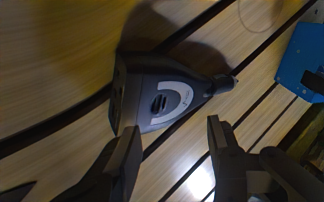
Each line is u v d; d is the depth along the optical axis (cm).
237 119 31.1
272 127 39.8
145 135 21.4
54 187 18.3
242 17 23.8
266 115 36.3
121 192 9.6
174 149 24.9
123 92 14.9
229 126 13.4
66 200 8.1
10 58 13.8
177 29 19.1
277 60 31.9
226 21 22.5
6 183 16.7
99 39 15.3
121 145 10.5
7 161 16.1
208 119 13.4
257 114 34.2
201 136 27.2
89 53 15.2
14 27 13.3
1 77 14.0
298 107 44.2
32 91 14.7
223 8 21.7
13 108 14.8
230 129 13.2
